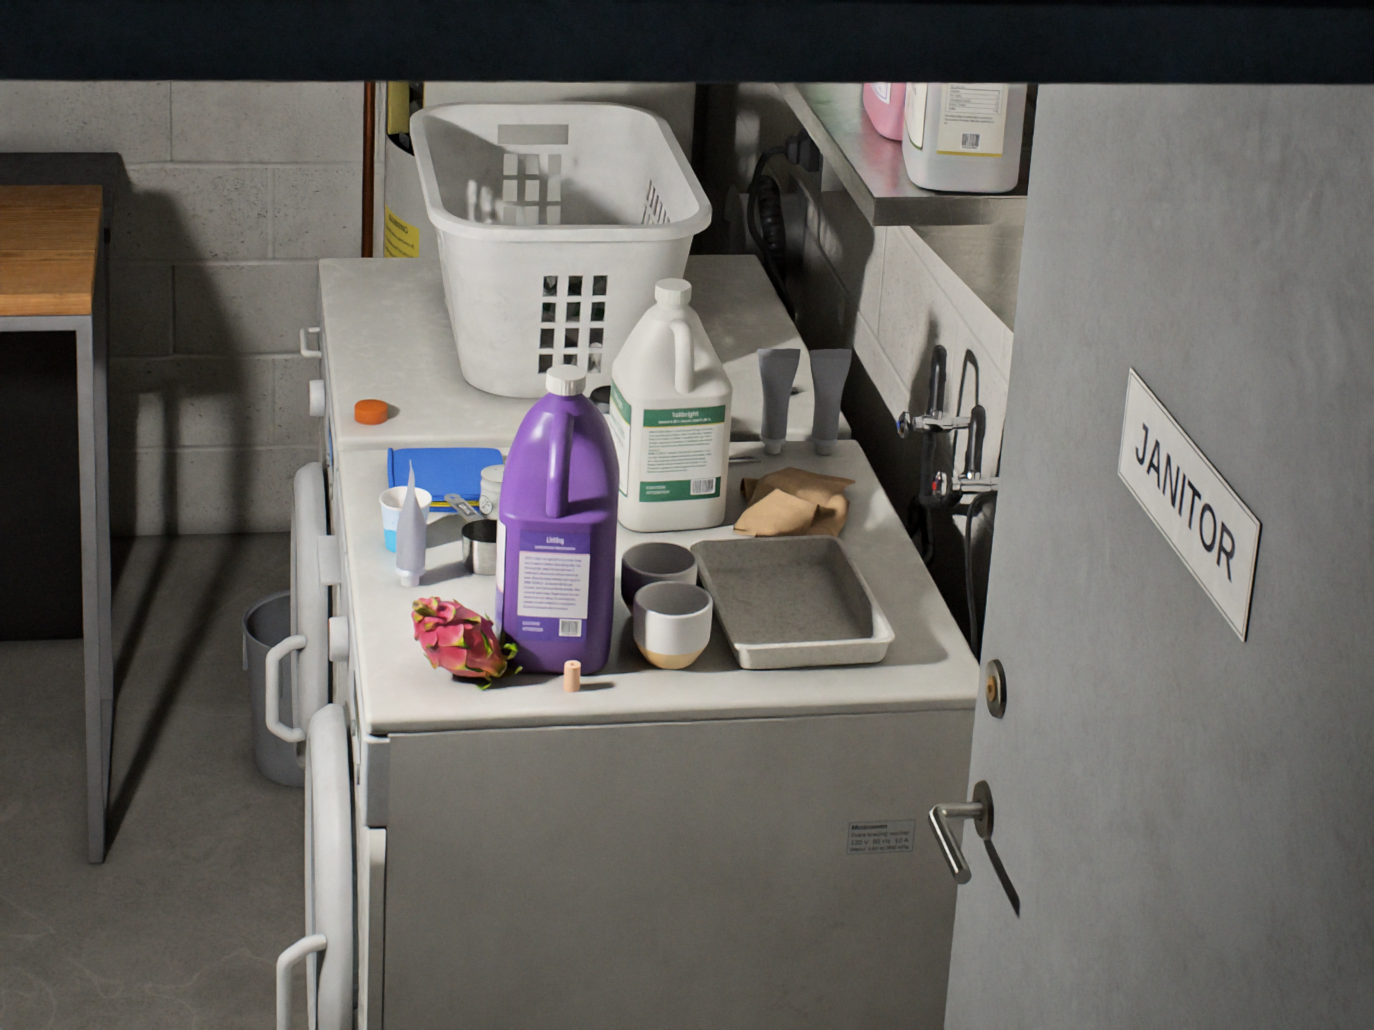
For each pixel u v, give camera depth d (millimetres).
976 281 3078
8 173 4896
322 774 3159
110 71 1140
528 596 2903
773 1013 3050
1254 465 1986
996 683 2629
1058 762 2454
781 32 1187
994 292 3087
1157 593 2193
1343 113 1826
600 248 3568
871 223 2903
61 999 3912
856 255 4025
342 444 3504
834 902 3014
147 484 5311
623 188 4074
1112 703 2305
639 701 2896
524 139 4529
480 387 3674
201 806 4421
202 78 1148
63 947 4032
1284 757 1932
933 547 3462
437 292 4024
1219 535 2050
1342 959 1834
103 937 4062
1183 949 2137
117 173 4997
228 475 5334
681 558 3093
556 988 2987
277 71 1153
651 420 3232
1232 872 2033
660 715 2893
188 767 4533
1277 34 1229
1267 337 1960
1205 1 1224
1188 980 2127
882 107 3082
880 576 3211
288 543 5347
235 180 5133
